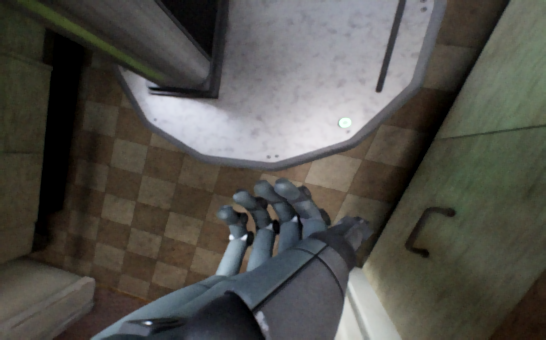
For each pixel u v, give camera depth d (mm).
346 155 526
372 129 274
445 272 263
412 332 275
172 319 60
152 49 187
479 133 297
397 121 492
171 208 641
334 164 535
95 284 753
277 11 263
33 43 465
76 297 693
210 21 251
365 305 391
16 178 525
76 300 698
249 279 53
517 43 294
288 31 265
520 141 236
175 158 607
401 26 244
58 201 692
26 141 516
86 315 795
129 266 712
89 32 158
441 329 239
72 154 665
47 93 519
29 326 571
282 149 295
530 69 258
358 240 96
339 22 254
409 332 280
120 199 666
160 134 324
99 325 793
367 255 565
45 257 771
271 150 297
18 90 468
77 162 668
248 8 268
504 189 232
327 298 51
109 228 696
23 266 744
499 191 236
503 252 209
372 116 267
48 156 614
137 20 157
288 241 124
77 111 633
